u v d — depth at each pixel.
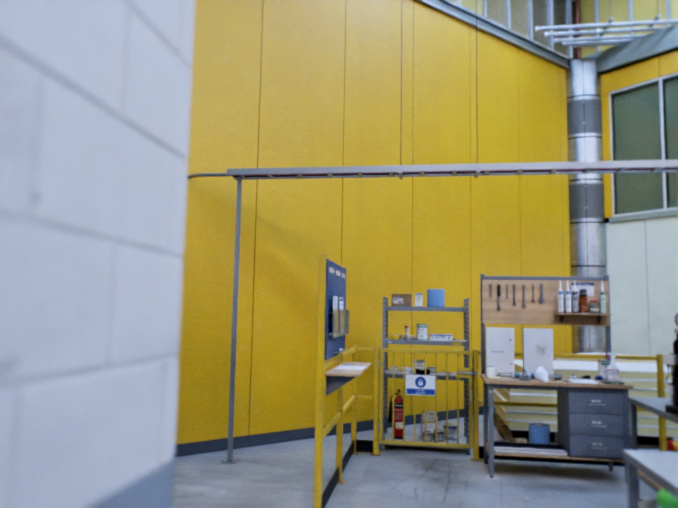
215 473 5.125
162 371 1.230
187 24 1.346
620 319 9.570
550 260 9.622
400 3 7.952
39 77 0.836
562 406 5.348
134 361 1.110
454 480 5.046
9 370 0.773
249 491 4.636
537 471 5.385
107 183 1.010
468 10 8.692
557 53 10.049
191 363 5.824
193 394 5.814
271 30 6.671
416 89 8.018
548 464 5.644
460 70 8.601
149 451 1.167
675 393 3.967
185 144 1.336
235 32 6.388
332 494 4.600
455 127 8.445
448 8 8.485
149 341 1.166
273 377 6.369
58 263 0.875
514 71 9.398
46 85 0.847
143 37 1.136
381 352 5.971
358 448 5.935
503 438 6.747
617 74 9.908
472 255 8.472
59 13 0.876
